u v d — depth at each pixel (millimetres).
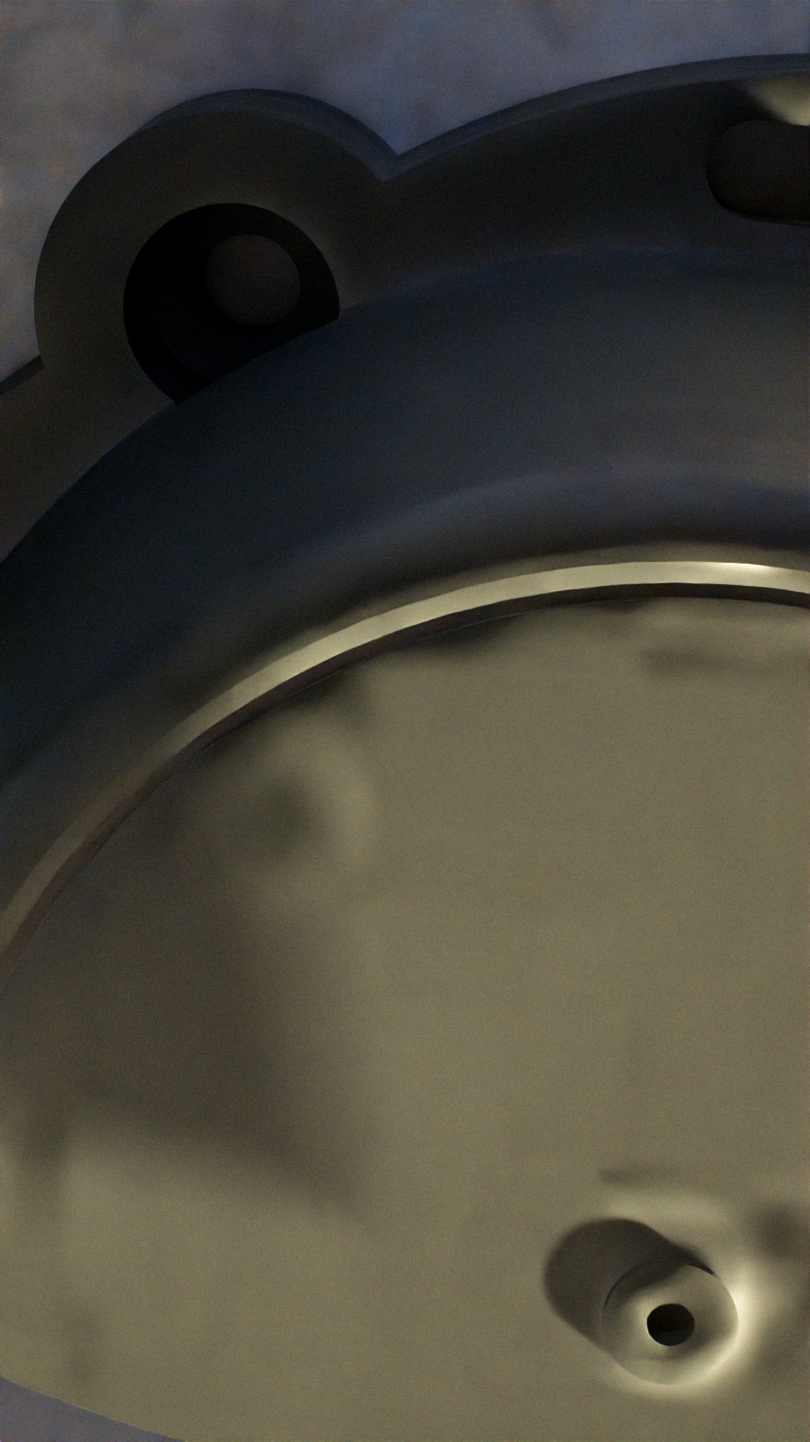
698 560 155
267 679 159
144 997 164
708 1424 168
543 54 192
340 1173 165
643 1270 165
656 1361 166
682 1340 166
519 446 161
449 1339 168
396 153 194
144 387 186
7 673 174
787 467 157
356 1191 166
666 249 181
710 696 157
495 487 158
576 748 158
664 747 158
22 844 162
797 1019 161
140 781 161
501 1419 169
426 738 159
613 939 161
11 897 163
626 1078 163
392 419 168
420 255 183
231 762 160
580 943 161
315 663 158
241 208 192
